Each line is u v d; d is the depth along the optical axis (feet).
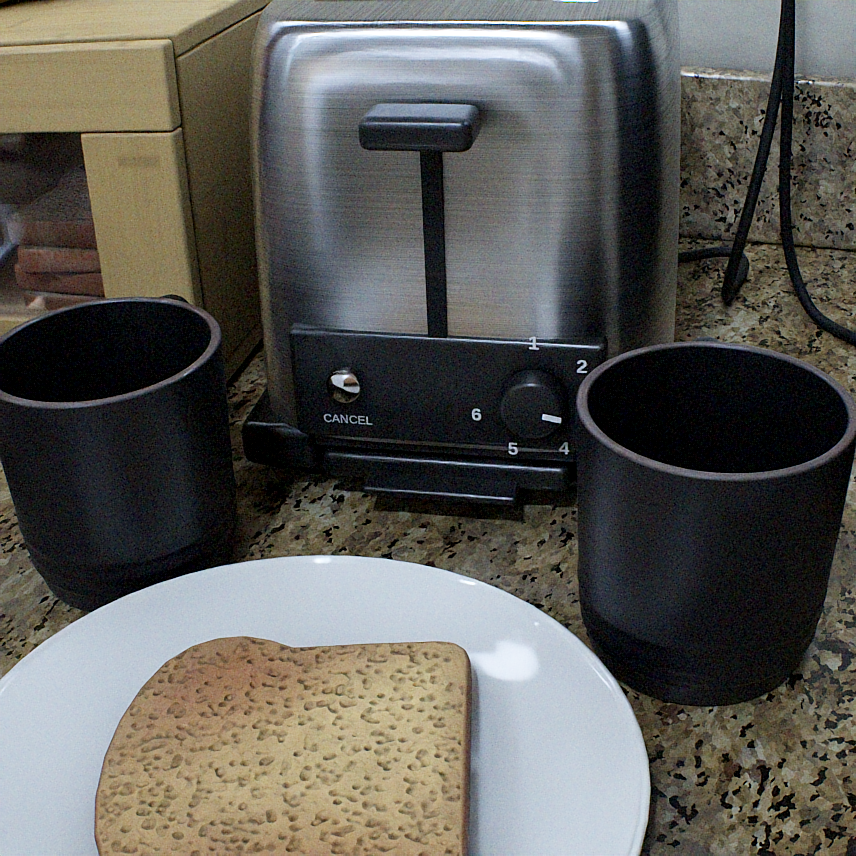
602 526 1.230
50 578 1.450
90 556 1.396
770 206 2.360
